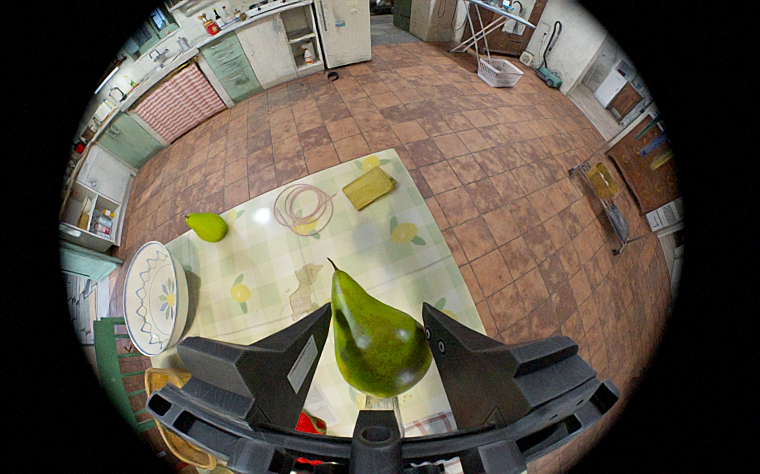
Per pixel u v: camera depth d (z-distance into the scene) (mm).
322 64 1796
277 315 324
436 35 2078
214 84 1390
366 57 1805
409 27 2261
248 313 325
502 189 1256
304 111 1590
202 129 1673
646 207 1010
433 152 1370
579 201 1211
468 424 51
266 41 1253
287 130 1513
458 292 328
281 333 74
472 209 1210
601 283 967
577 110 1708
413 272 344
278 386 55
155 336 268
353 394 276
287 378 61
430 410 259
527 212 1191
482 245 1130
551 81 1755
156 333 274
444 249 355
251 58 1347
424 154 1364
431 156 1357
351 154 1382
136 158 1434
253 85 1640
